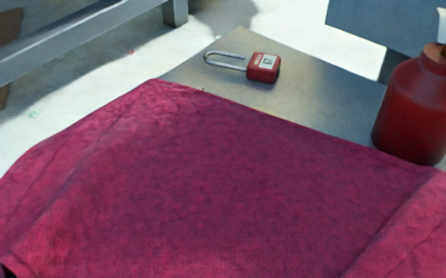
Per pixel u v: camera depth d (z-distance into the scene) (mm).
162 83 534
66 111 1787
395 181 423
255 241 368
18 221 385
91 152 426
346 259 361
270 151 446
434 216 362
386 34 593
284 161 436
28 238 331
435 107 381
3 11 2410
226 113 489
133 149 441
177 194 404
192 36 2226
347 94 529
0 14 2385
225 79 550
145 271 347
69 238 358
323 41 2200
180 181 416
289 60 582
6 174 425
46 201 401
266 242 368
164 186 411
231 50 599
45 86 1909
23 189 412
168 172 424
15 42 1655
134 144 446
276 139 459
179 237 370
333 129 483
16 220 386
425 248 343
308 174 424
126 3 1921
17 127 1714
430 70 383
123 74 1979
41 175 425
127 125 466
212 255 358
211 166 430
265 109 508
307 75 558
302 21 2348
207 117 484
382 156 439
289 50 600
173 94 517
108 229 376
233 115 487
